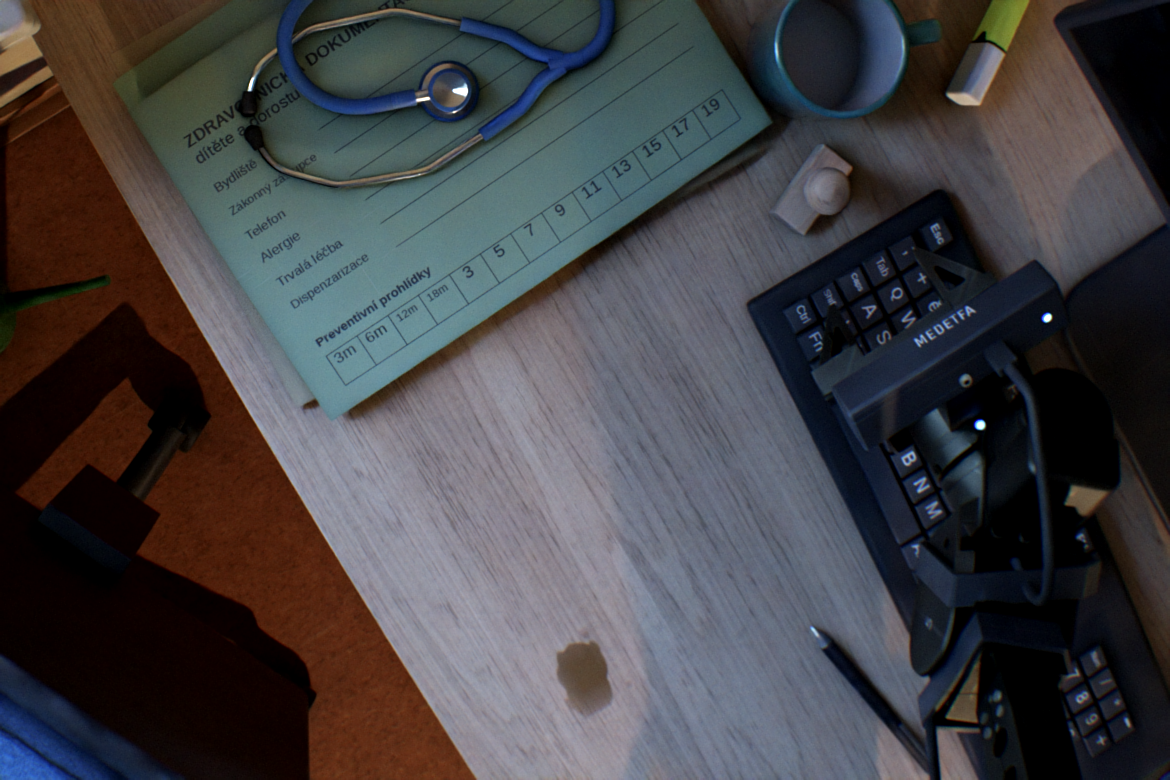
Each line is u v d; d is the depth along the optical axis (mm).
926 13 1036
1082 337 1019
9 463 1776
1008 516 822
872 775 1024
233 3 1025
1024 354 1031
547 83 1008
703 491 1029
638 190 1014
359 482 1030
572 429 1030
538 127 1015
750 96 1016
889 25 960
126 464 1776
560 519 1029
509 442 1030
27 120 1781
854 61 1030
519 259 1013
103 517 1216
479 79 1016
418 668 1026
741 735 1025
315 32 1017
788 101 968
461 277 1013
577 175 1015
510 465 1030
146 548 1774
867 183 1034
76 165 1784
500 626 1027
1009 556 831
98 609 1050
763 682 1026
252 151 1015
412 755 1768
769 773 1024
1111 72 897
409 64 1016
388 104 1003
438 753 1768
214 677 1074
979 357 806
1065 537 828
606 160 1015
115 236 1782
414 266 1013
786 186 1034
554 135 1015
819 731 1025
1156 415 1018
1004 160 1034
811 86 1029
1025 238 1033
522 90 1016
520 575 1028
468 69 1013
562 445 1030
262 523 1775
